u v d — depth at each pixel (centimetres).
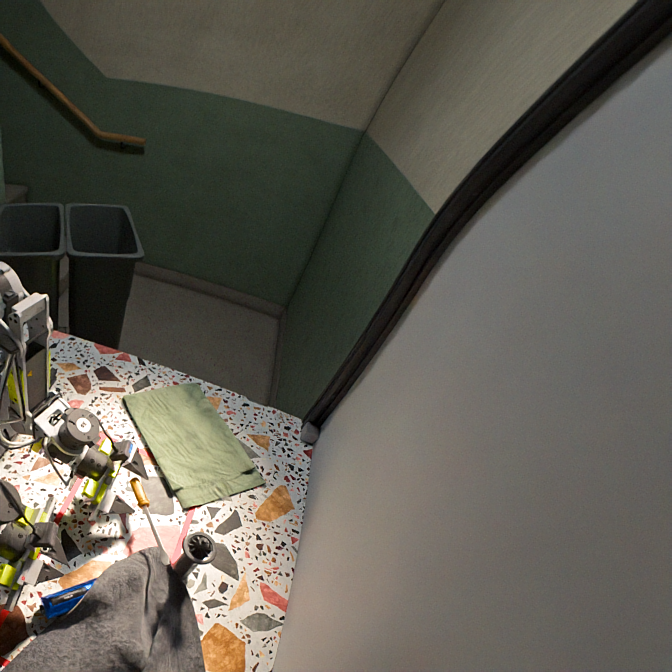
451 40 95.9
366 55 125.9
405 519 44.7
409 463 47.8
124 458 68.1
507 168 39.5
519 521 25.4
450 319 43.9
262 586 74.3
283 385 191.3
